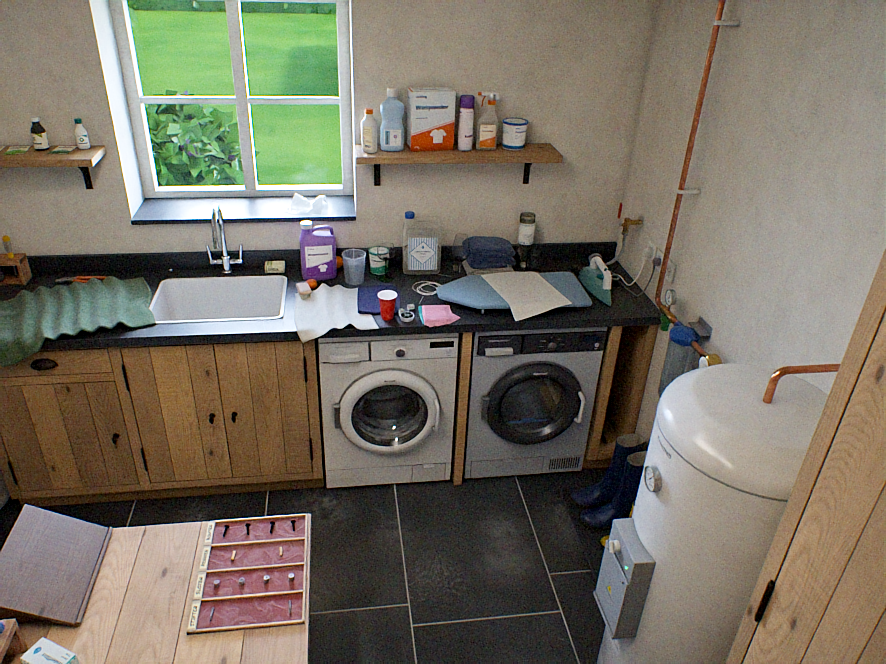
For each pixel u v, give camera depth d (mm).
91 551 1919
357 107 3011
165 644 1713
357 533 3090
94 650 1693
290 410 3027
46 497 3146
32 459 2973
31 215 3053
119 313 2799
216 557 1945
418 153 2994
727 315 2522
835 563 1286
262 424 3044
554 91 3091
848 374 1234
